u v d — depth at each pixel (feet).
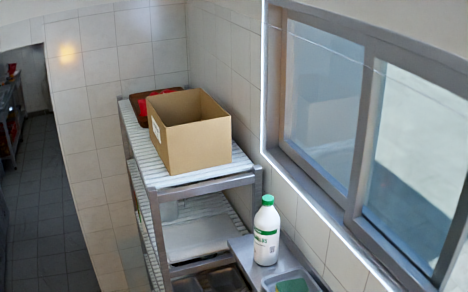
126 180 8.305
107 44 6.998
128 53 7.224
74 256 11.404
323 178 4.186
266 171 5.111
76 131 7.451
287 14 4.248
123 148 7.983
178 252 5.458
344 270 3.696
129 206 8.591
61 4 6.343
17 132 17.831
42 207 13.583
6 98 15.581
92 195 8.143
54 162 16.550
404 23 2.430
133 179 7.283
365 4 2.758
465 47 1.986
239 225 6.129
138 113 6.613
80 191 7.999
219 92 6.328
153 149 5.649
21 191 14.449
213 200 6.709
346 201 3.601
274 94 4.769
